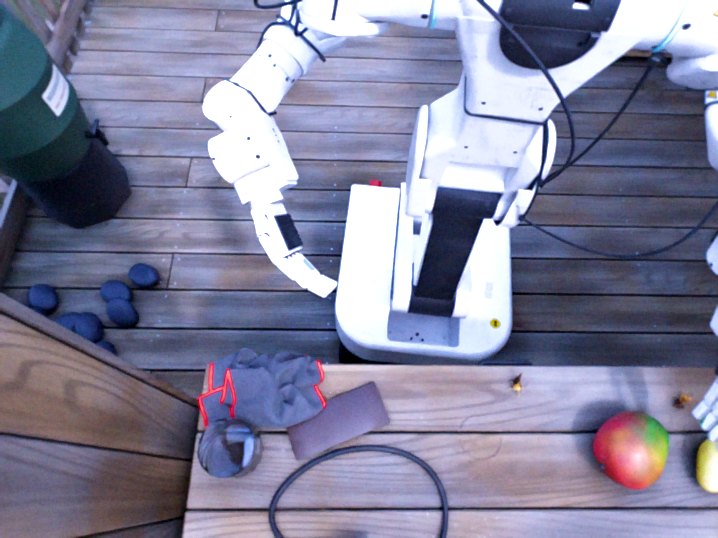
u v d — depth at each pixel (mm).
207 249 1863
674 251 1938
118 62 2240
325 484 760
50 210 1809
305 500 749
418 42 2367
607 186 2057
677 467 790
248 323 1747
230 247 1870
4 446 465
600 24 488
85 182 1716
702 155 2144
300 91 2209
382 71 2279
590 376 847
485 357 1360
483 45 533
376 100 2204
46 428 528
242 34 2343
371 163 2059
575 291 1848
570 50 515
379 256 1460
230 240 1882
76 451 586
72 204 1761
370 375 833
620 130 2187
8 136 1381
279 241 728
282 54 768
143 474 775
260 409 773
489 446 793
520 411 818
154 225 1897
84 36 2298
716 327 627
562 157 2110
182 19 2371
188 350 1698
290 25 755
